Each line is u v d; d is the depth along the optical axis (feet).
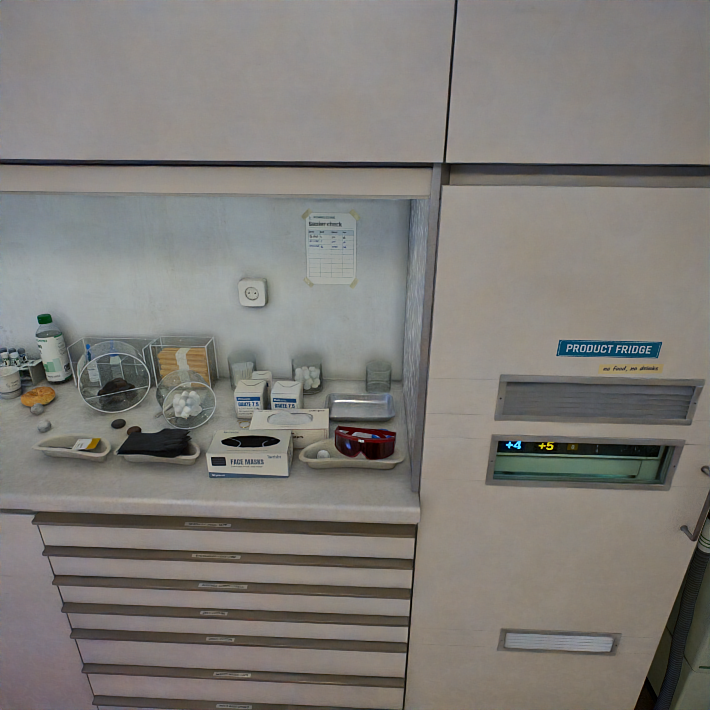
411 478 3.710
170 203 4.600
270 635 4.121
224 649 4.218
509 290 2.871
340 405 4.734
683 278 2.800
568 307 2.897
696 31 2.307
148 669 4.335
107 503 3.490
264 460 3.645
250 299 4.837
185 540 3.732
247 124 2.549
